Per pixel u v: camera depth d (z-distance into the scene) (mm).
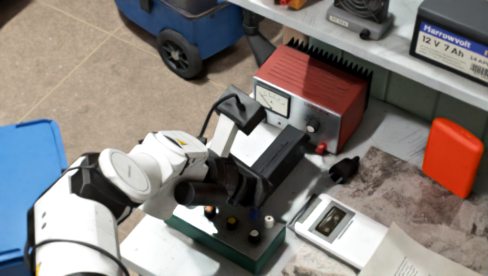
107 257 1019
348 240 1595
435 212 1666
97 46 3067
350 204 1674
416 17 1371
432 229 1643
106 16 3158
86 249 1009
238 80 2981
